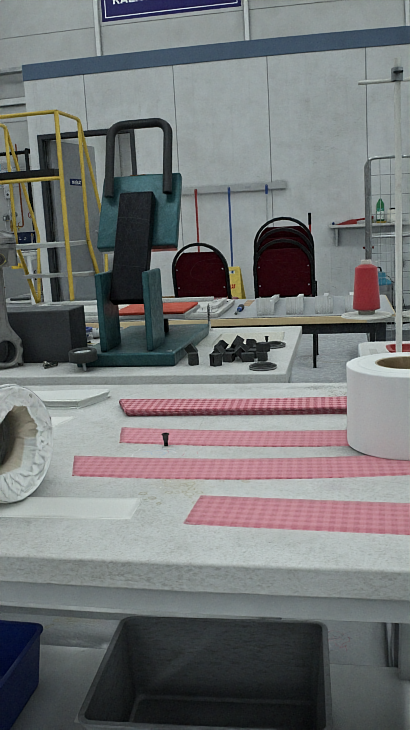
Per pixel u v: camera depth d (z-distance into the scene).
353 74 7.107
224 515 0.728
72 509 0.765
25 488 0.796
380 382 0.850
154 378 1.430
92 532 0.709
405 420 0.844
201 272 5.265
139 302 1.550
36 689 1.339
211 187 7.571
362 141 7.229
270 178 7.482
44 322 1.599
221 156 7.528
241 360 1.524
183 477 0.843
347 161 7.299
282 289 5.156
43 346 1.612
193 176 7.628
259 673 1.259
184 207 7.718
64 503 0.783
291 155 7.391
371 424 0.870
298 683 1.252
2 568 0.673
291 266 5.078
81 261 8.658
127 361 1.518
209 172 7.588
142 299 1.534
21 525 0.734
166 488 0.816
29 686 1.300
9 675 1.193
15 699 1.239
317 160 7.353
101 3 10.391
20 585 0.719
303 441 0.952
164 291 7.960
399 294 1.376
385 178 7.264
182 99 7.477
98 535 0.701
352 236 7.450
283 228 5.037
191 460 0.901
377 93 7.103
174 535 0.692
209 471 0.859
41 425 0.825
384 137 7.180
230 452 0.929
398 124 1.311
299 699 1.255
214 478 0.834
